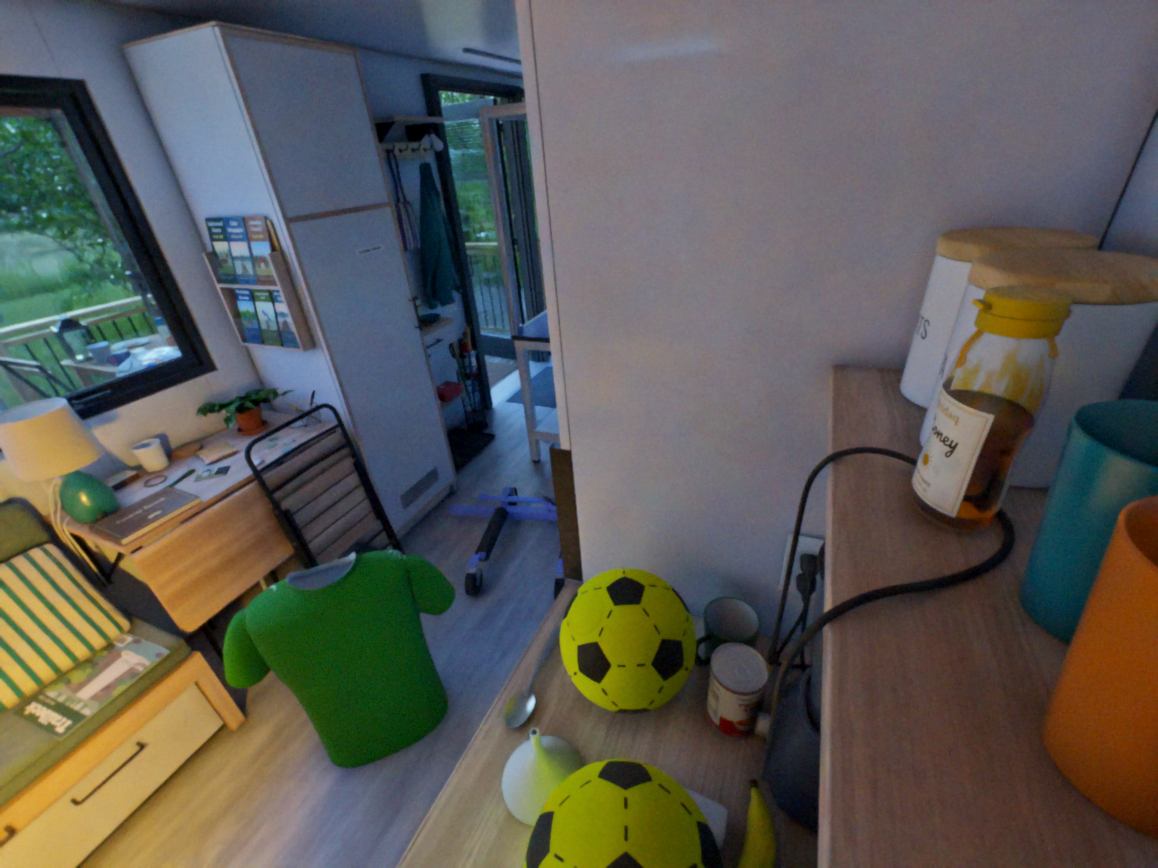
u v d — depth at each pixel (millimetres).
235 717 1718
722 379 660
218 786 1576
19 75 1446
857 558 317
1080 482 227
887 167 488
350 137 1906
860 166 496
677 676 666
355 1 1738
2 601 1392
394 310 2237
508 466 3096
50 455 1412
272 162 1653
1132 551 163
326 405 1972
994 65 427
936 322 448
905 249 514
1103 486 217
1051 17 402
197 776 1607
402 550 2324
